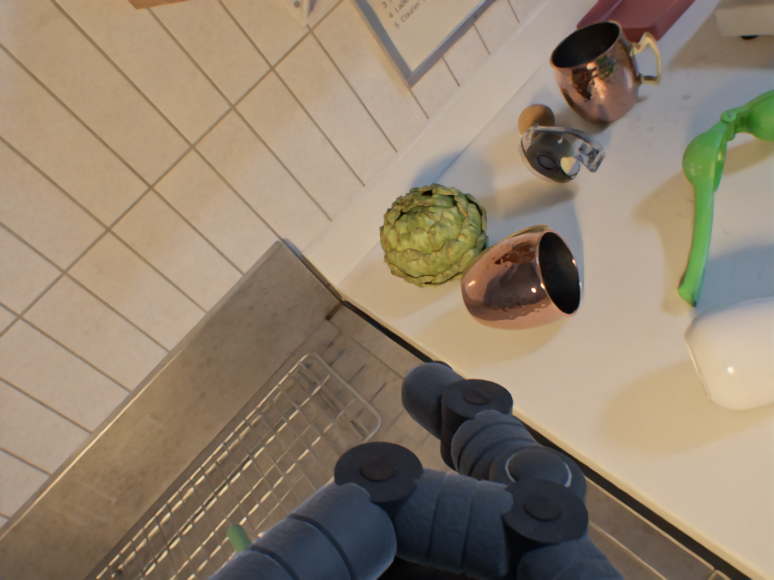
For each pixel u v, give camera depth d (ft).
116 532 2.736
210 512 2.597
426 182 3.020
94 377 2.554
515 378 2.053
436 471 0.546
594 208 2.339
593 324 2.017
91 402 2.579
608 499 1.713
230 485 2.488
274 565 0.447
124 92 2.292
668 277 1.972
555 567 0.458
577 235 2.301
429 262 2.331
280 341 2.865
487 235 2.580
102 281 2.455
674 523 1.597
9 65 2.091
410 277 2.446
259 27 2.466
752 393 1.459
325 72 2.661
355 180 2.893
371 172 2.924
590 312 2.053
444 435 0.722
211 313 2.678
